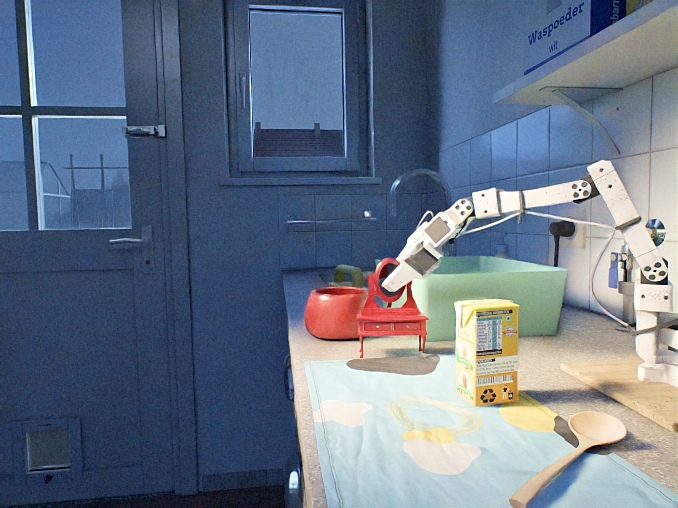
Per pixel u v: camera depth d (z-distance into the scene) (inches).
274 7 77.41
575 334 30.63
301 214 75.41
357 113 79.81
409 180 77.66
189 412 74.31
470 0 59.49
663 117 30.37
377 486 13.54
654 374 20.61
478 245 58.65
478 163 58.00
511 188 50.10
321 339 30.52
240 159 77.68
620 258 30.92
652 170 31.37
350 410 18.98
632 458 14.90
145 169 72.06
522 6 47.30
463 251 63.39
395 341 29.69
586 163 37.97
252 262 75.04
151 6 70.65
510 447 15.69
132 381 74.33
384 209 77.21
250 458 77.09
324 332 29.68
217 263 74.31
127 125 71.29
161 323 73.90
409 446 15.89
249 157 77.85
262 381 76.52
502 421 17.70
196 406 75.33
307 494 14.92
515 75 49.02
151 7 70.66
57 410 73.08
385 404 19.53
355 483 13.71
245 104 77.21
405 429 17.17
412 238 26.53
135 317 73.75
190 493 75.18
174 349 73.81
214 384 75.50
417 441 16.23
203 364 75.05
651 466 14.41
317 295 30.31
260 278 75.38
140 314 73.37
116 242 69.74
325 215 75.95
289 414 77.49
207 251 73.98
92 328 72.98
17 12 68.24
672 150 29.76
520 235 48.52
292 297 47.52
